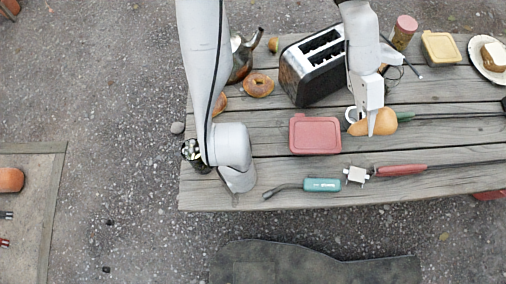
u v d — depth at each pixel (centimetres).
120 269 149.3
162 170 171.8
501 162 82.6
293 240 150.1
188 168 92.5
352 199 84.6
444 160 86.5
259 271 132.0
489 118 90.7
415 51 104.2
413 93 97.1
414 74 100.1
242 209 86.3
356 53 55.2
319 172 88.8
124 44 215.6
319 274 130.4
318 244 148.3
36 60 220.2
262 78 101.2
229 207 86.6
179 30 47.8
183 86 194.6
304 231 151.9
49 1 253.3
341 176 87.7
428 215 148.5
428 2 211.5
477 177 83.0
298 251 135.6
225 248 138.8
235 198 87.6
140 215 161.6
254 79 101.1
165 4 229.1
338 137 87.2
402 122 91.8
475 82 97.0
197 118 56.5
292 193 86.9
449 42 98.7
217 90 53.6
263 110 100.2
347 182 86.8
